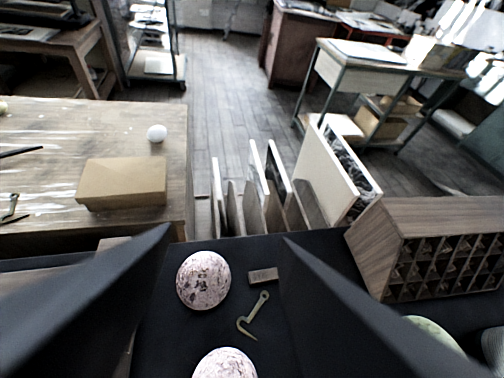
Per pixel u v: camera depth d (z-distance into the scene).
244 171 1.858
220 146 2.031
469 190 2.179
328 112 2.840
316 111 2.806
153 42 2.231
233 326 0.341
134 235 0.484
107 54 2.103
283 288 0.073
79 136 0.569
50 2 1.521
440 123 2.914
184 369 0.299
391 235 0.359
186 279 0.313
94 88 1.766
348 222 0.828
